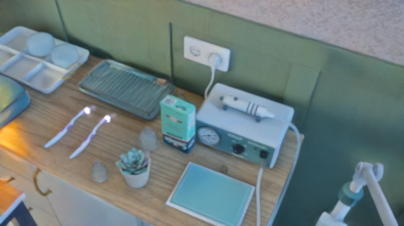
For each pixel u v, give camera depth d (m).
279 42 1.033
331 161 1.257
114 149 1.125
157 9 1.160
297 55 1.034
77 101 1.256
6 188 1.064
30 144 1.130
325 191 1.373
